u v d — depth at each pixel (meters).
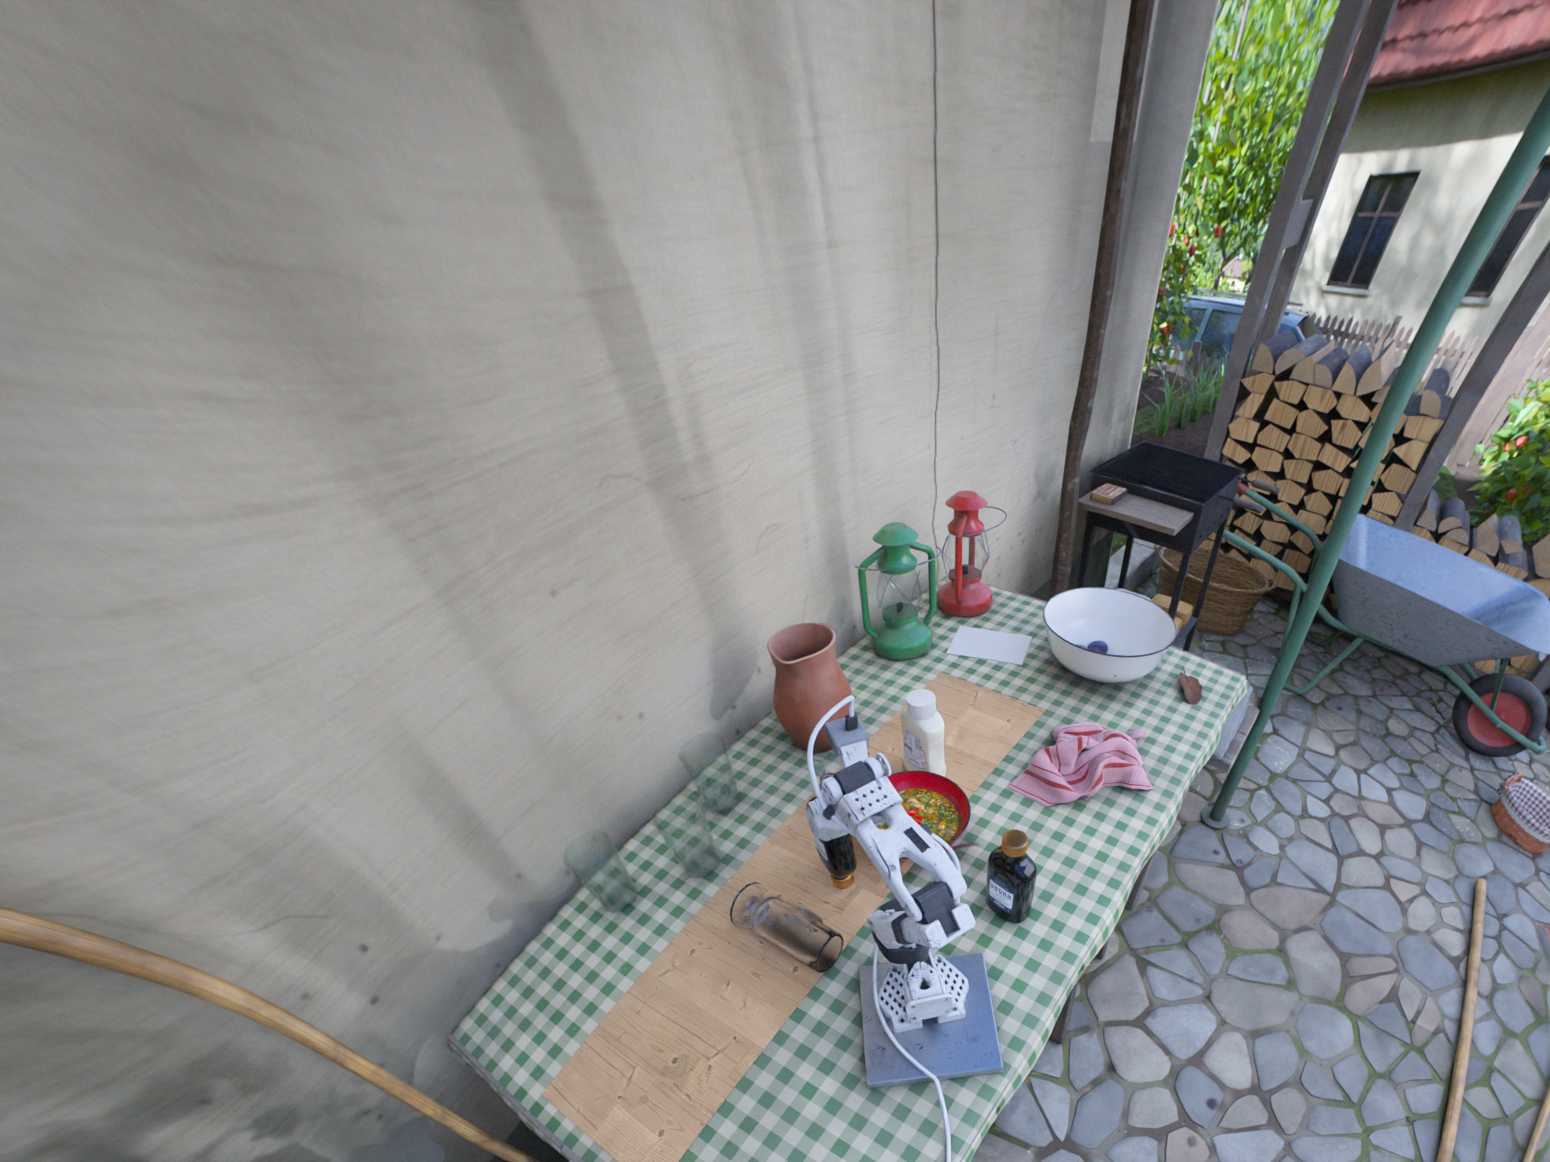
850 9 0.582
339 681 0.474
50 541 0.355
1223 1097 1.538
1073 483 1.394
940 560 1.310
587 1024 0.764
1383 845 1.964
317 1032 0.534
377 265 0.400
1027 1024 0.782
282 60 0.367
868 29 0.600
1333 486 2.079
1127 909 1.784
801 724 0.924
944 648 1.148
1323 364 1.782
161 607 0.383
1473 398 1.651
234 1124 0.547
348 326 0.398
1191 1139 1.481
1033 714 1.056
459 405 0.453
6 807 0.378
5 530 0.347
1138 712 1.072
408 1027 0.719
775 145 0.561
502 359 0.462
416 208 0.405
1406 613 1.827
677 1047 0.753
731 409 0.678
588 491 0.591
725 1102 0.724
